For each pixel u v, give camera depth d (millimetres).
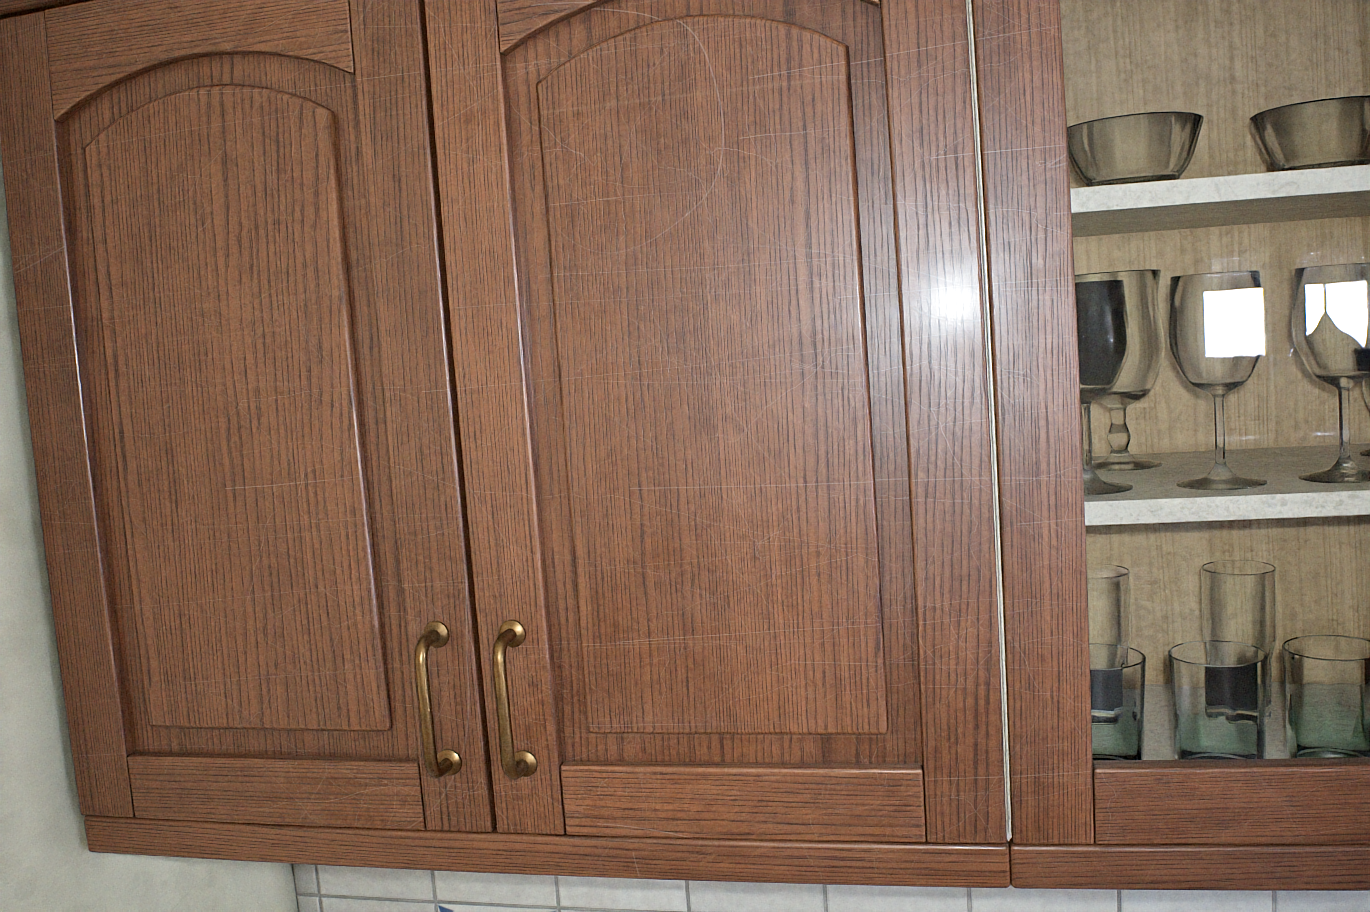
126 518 969
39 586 999
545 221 873
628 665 886
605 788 898
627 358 862
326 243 904
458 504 900
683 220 842
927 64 792
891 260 822
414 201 882
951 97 791
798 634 856
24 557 984
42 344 967
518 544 893
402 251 888
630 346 860
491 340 880
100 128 947
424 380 895
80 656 991
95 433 977
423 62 872
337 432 918
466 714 917
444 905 1320
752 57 820
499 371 881
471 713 916
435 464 900
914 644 847
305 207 905
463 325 884
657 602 876
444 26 863
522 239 878
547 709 902
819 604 850
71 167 956
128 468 964
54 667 1011
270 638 951
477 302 880
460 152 870
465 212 874
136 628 980
